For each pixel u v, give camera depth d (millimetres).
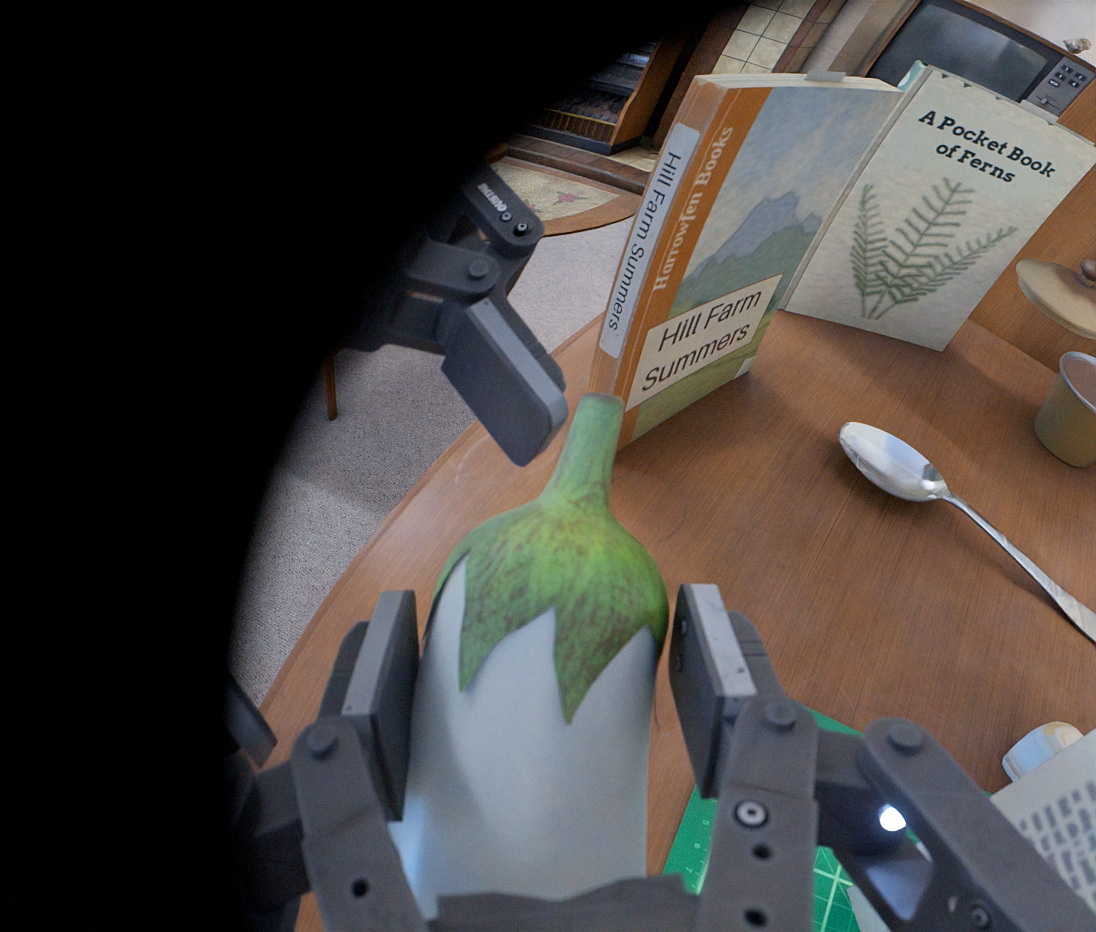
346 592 183
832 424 378
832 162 230
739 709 104
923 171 320
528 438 111
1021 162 326
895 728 106
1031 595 409
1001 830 100
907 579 360
